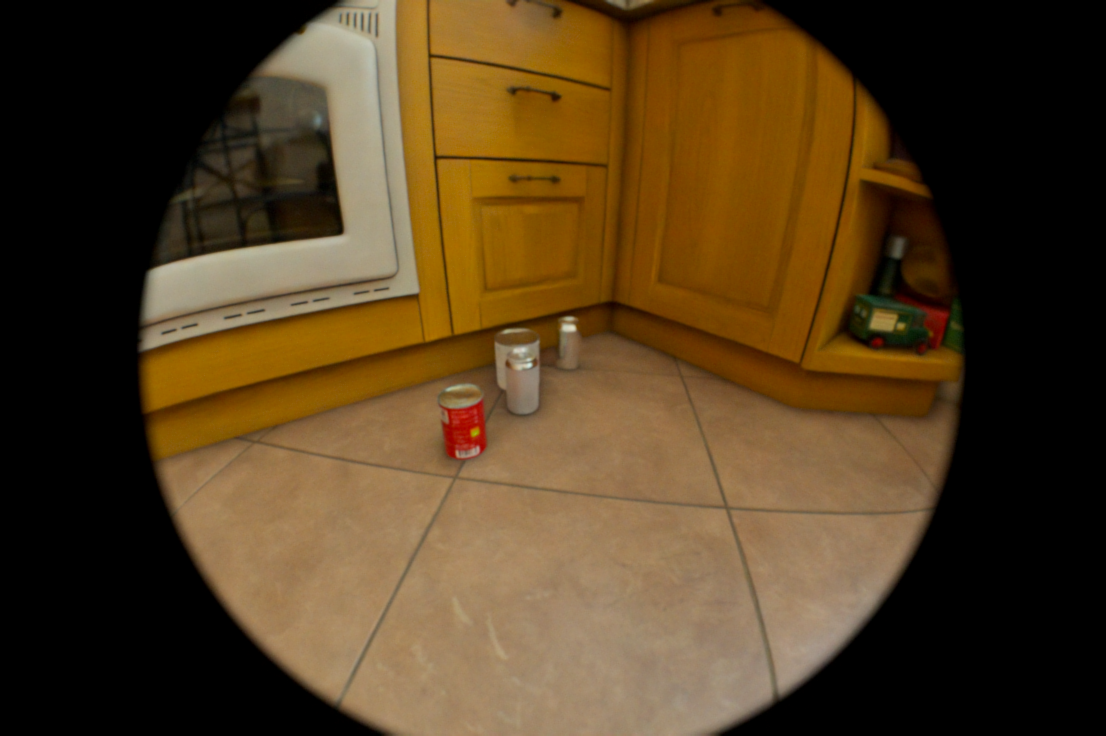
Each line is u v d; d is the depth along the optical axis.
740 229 0.710
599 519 0.495
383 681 0.299
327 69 0.456
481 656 0.331
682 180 0.785
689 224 0.802
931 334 0.617
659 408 0.752
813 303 0.629
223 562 0.390
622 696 0.296
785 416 0.722
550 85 0.715
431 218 0.677
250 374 0.578
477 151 0.681
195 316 0.483
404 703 0.282
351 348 0.673
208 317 0.496
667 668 0.318
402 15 0.511
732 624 0.355
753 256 0.703
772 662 0.311
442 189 0.669
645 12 0.710
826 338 0.672
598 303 1.101
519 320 0.886
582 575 0.418
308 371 0.681
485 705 0.288
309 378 0.687
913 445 0.612
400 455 0.610
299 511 0.486
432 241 0.694
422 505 0.512
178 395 0.511
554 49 0.688
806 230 0.607
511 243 0.800
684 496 0.532
